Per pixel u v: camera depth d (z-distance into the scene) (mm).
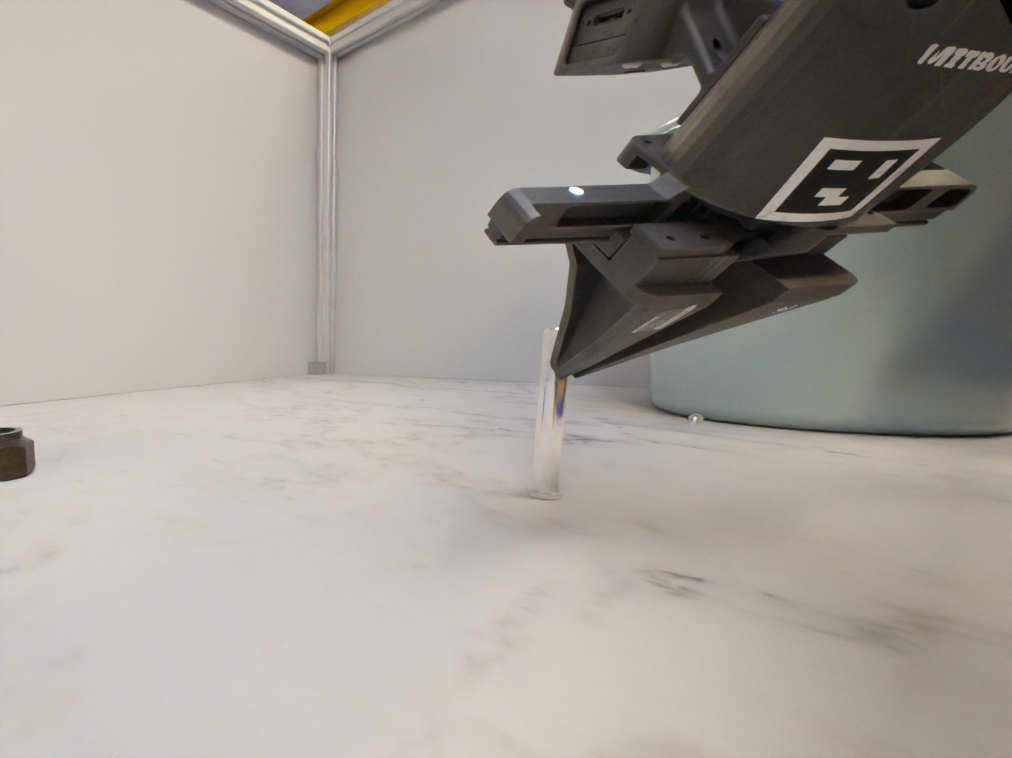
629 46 193
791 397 417
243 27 912
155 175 826
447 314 934
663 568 189
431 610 164
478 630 152
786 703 123
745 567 189
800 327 406
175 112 838
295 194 1043
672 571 186
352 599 172
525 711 119
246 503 274
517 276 839
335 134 1060
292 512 258
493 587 177
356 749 110
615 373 756
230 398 729
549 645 144
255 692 128
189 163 867
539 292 818
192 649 147
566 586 177
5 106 668
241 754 109
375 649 144
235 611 166
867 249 378
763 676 132
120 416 587
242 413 588
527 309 833
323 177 1076
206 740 113
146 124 806
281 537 227
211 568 198
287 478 319
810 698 125
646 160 183
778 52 148
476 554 203
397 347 1017
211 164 897
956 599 168
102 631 157
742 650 142
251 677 134
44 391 743
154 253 840
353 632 153
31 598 178
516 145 819
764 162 155
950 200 194
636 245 175
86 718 120
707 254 171
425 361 976
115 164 779
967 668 136
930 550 203
